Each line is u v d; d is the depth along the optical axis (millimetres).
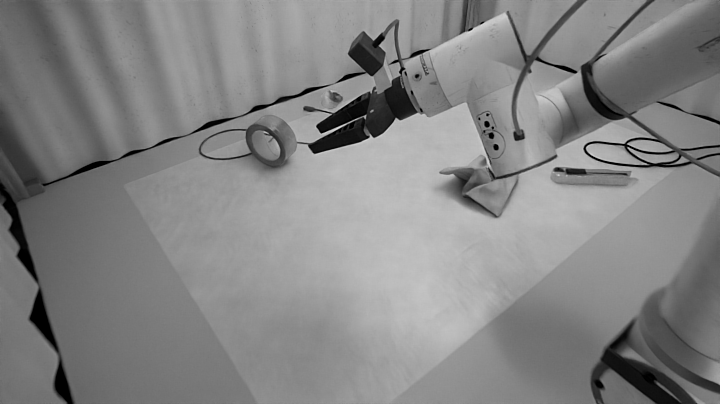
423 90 546
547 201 920
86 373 643
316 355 658
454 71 528
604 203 911
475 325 692
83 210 930
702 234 345
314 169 1025
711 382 357
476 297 734
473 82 529
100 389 623
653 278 757
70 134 1004
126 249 838
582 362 640
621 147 1071
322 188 970
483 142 556
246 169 1031
